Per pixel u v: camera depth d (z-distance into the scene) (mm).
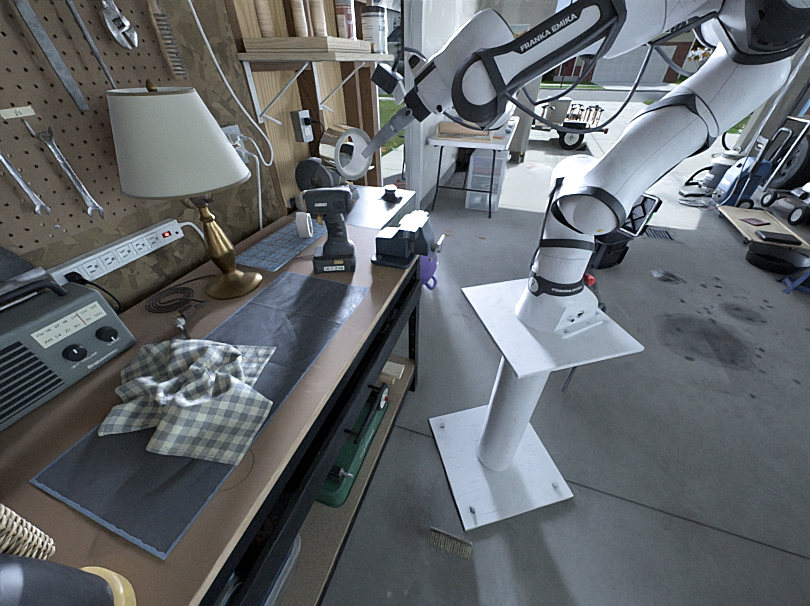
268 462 486
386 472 1269
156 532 413
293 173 1472
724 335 1904
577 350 735
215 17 904
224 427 529
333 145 649
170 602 361
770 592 984
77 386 599
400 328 982
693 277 2413
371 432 1155
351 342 693
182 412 517
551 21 452
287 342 691
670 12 451
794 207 3231
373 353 880
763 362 1734
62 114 631
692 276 2424
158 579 377
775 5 388
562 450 1341
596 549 1070
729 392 1577
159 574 380
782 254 2606
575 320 791
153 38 752
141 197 596
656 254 2699
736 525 1126
